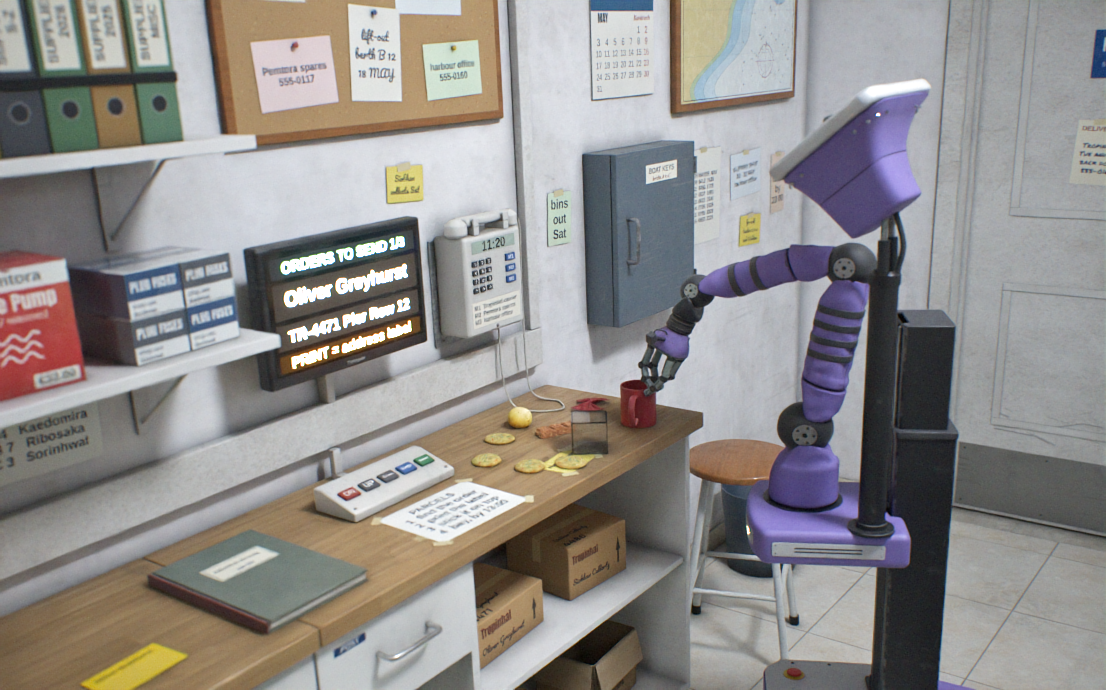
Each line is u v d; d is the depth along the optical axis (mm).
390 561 1878
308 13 2044
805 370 2257
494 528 1992
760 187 3680
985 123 3632
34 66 1432
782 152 3766
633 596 2532
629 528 2782
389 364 2384
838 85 3779
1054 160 3539
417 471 2201
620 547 2610
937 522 2247
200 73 1899
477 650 2067
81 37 1478
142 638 1660
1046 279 3651
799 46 3749
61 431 1791
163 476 1928
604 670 2631
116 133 1537
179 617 1718
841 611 3359
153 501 1920
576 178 2833
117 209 1813
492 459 2301
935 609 2307
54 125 1463
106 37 1504
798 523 2238
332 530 2011
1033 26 3468
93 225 1783
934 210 3700
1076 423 3719
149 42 1555
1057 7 3417
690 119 3246
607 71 2860
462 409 2607
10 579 1762
